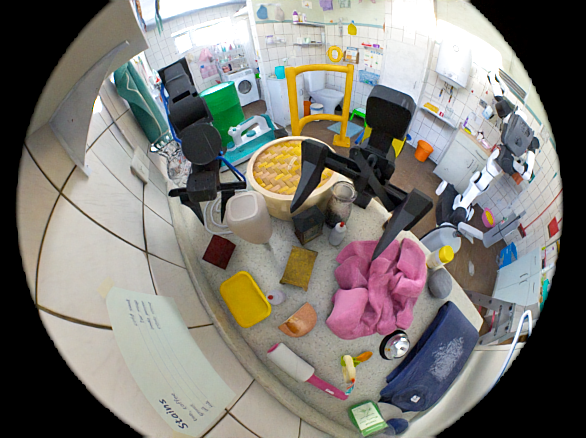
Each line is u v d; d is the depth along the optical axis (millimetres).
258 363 226
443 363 110
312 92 2227
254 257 391
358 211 432
